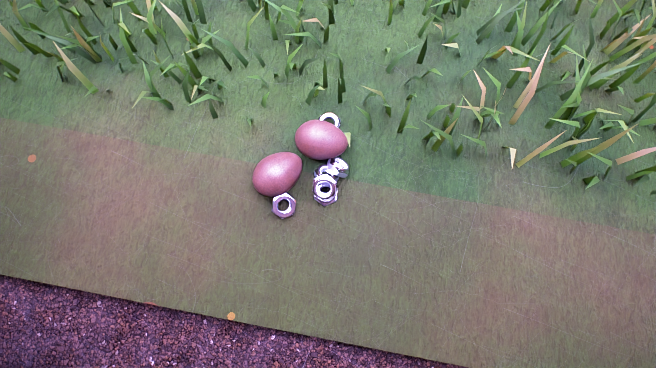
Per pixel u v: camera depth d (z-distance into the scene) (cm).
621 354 58.4
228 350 60.9
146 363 60.5
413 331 59.2
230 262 61.8
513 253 61.9
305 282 61.0
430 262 61.6
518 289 60.6
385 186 64.6
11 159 65.9
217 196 64.3
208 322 61.9
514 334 59.1
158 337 61.4
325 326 59.5
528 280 60.9
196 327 61.7
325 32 67.8
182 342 61.2
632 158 63.3
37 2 70.5
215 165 65.5
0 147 66.4
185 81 64.6
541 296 60.4
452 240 62.4
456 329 59.3
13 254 62.2
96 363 60.5
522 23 66.0
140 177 65.1
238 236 62.7
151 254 62.1
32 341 61.3
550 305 60.0
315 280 61.1
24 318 62.1
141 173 65.3
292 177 60.8
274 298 60.5
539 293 60.5
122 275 61.4
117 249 62.3
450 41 68.5
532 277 61.0
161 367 60.3
